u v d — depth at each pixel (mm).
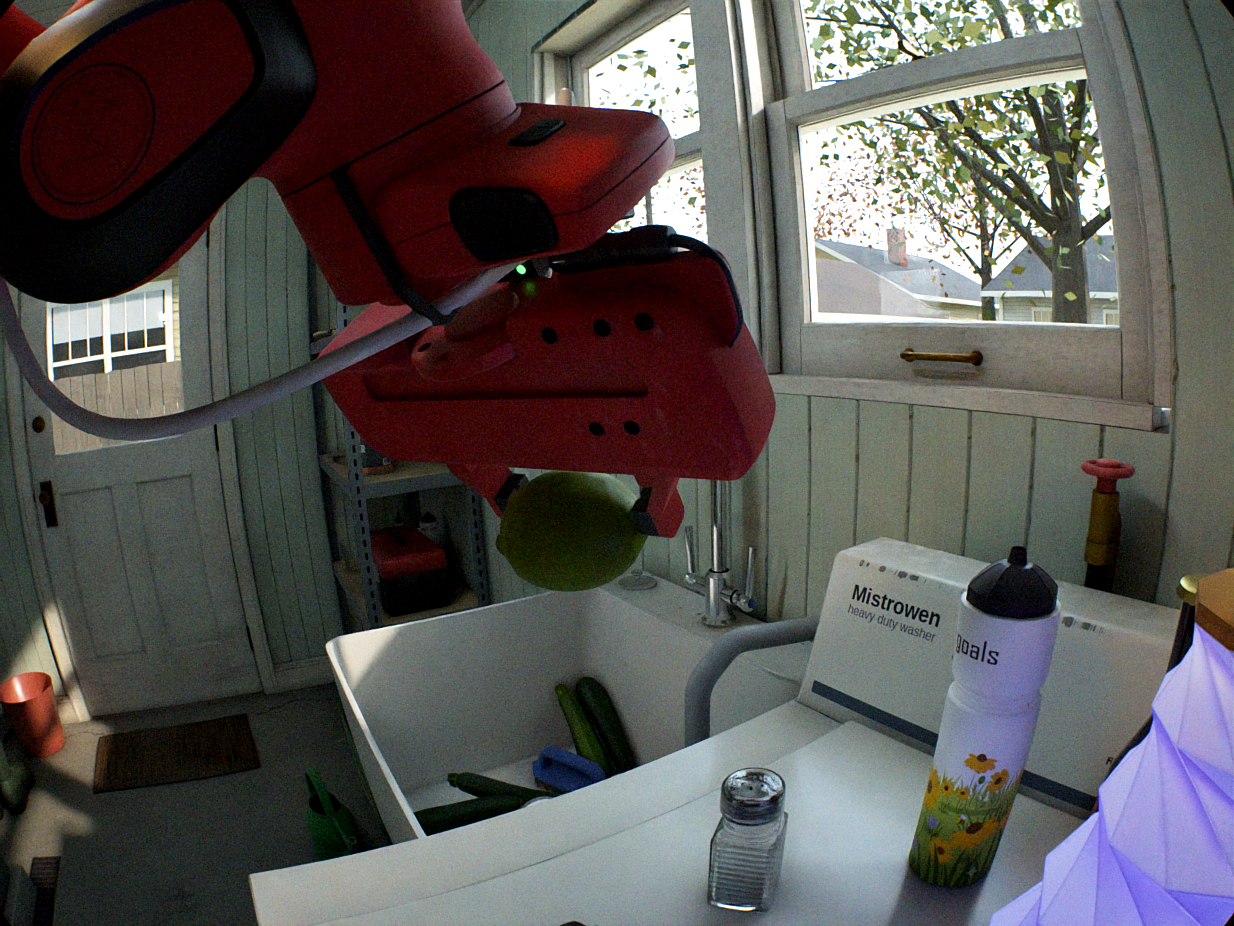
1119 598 450
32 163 105
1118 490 531
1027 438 620
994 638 312
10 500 1768
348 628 2570
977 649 321
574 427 253
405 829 631
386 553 1992
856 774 483
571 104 279
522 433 269
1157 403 482
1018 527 640
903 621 572
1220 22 300
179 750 1912
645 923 347
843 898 348
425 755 1071
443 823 887
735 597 971
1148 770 132
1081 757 395
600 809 503
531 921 349
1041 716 436
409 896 391
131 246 136
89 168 116
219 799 1688
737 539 1053
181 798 1648
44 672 1871
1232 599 119
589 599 1214
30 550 1818
